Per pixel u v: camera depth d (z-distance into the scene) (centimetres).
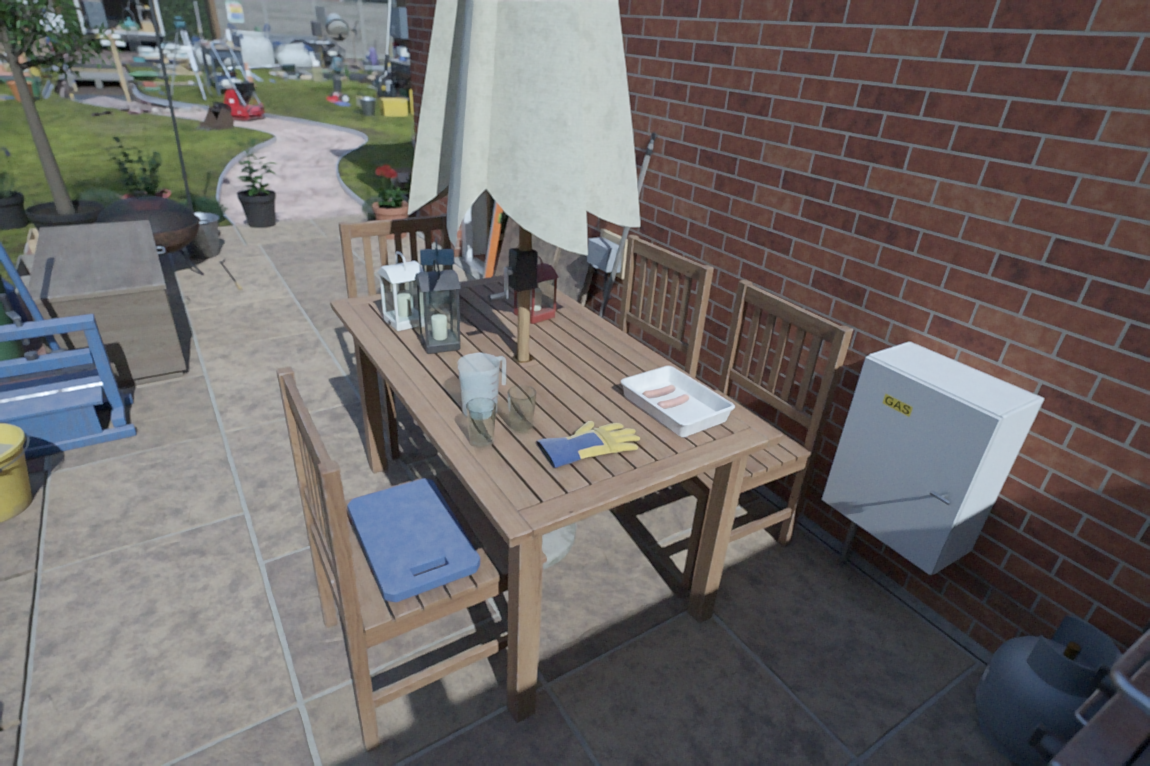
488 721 177.7
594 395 189.1
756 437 174.4
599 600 217.4
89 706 176.3
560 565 230.2
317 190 699.4
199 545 229.3
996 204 177.6
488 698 184.1
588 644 201.5
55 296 285.4
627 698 186.1
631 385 190.5
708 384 292.6
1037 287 173.8
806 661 200.8
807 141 222.4
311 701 180.2
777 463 216.2
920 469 188.9
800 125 223.4
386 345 209.6
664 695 187.8
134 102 1246.2
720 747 175.3
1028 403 174.9
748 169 246.5
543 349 213.7
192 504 247.4
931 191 191.3
